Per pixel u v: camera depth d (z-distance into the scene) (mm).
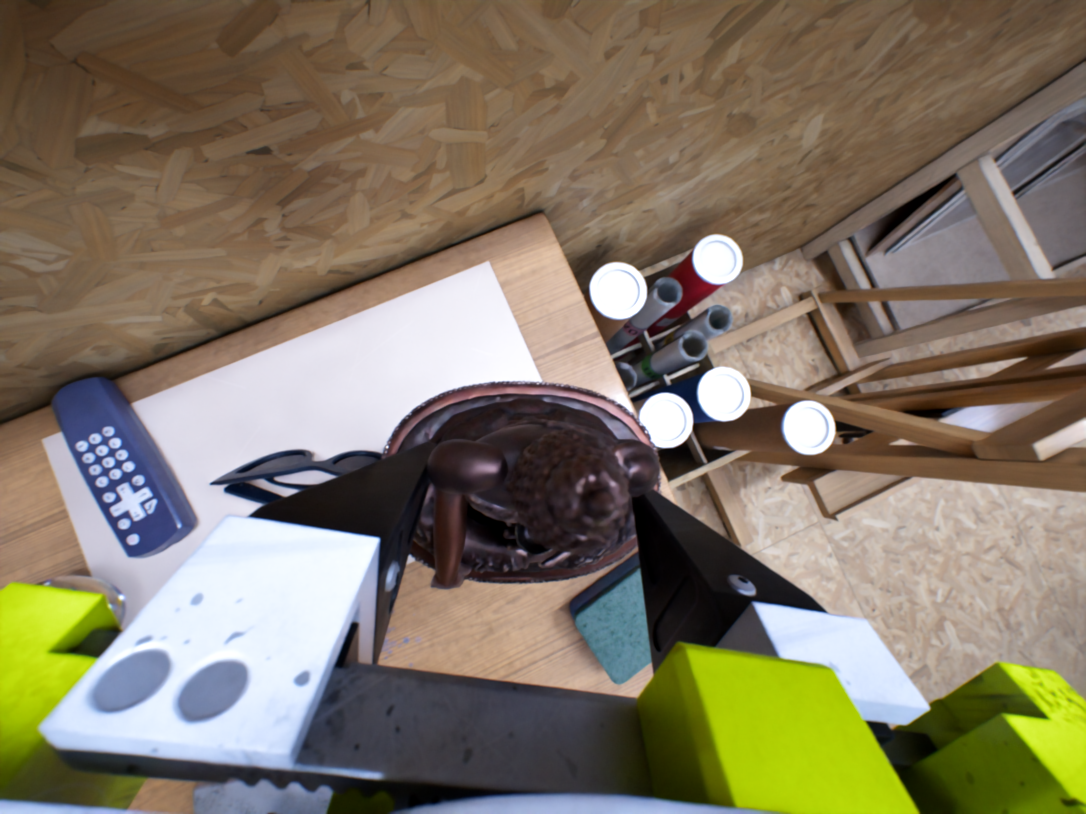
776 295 1309
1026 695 62
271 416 355
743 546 1171
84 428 325
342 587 56
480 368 368
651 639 102
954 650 1242
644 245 625
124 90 162
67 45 143
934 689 1228
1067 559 1287
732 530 1183
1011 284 813
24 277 224
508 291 378
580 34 225
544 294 379
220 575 53
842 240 1202
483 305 374
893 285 1183
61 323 268
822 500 697
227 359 358
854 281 1202
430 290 372
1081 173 1251
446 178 291
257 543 58
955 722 69
